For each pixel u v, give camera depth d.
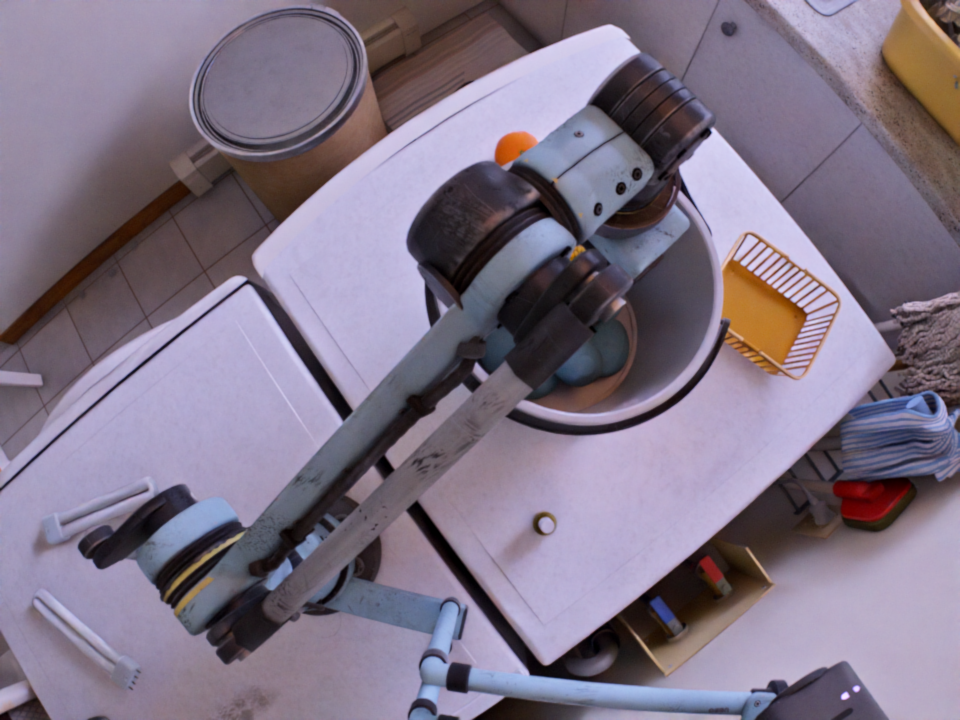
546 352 0.211
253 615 0.269
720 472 0.772
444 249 0.237
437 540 0.853
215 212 1.880
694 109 0.246
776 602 0.737
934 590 0.498
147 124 1.521
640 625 1.002
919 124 0.918
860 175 1.081
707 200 0.836
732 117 1.324
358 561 0.718
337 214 0.839
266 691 0.735
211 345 0.815
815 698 0.267
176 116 1.576
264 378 0.806
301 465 0.786
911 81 0.898
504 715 1.015
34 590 0.756
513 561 0.757
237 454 0.789
